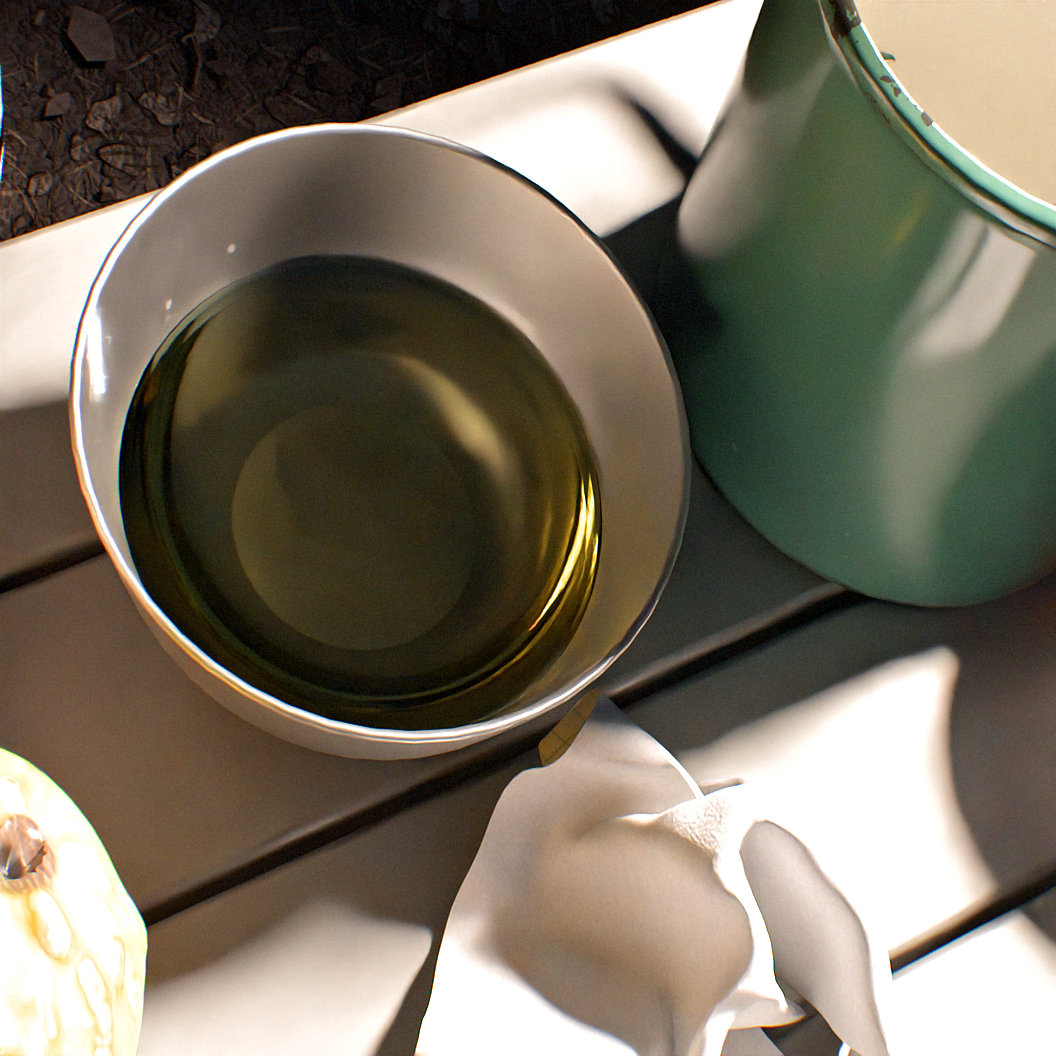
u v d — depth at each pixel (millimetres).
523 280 418
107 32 1442
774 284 402
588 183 459
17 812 328
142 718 396
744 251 407
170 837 389
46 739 391
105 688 397
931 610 438
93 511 369
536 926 395
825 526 423
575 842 392
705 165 425
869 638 433
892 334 388
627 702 424
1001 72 459
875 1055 386
